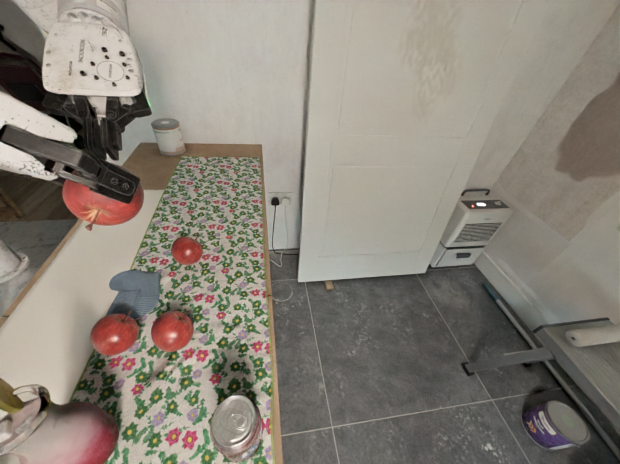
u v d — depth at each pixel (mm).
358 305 1528
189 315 548
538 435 1066
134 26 915
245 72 1061
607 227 1154
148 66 1000
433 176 1299
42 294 558
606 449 1090
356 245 1489
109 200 262
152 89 1054
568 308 1316
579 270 1263
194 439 395
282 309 1468
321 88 987
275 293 1545
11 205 1781
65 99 308
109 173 237
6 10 1901
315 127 1067
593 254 1207
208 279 621
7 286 717
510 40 993
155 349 490
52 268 611
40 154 180
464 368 1286
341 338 1366
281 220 1647
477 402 1187
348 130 1101
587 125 1208
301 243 1414
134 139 1178
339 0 845
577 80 1239
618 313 1130
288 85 1118
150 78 1028
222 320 545
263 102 1150
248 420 322
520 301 1545
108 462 367
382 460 1005
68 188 255
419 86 1040
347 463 990
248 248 710
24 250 816
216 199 870
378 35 918
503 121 1392
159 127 1010
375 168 1222
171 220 772
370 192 1295
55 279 589
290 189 1493
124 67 312
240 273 643
